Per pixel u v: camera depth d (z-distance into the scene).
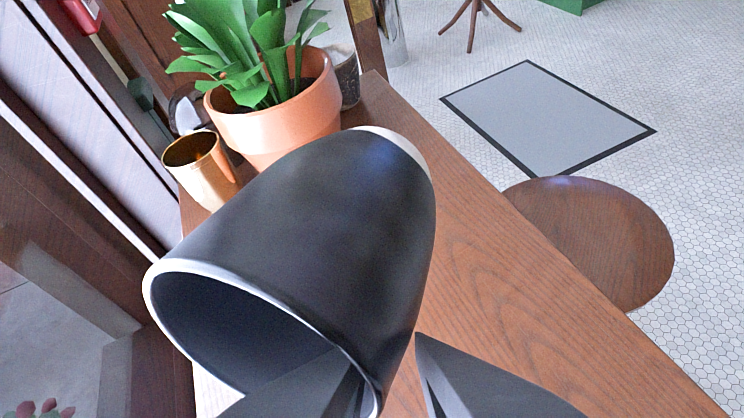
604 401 0.330
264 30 0.419
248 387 0.154
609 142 1.830
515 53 2.517
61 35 0.555
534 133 1.982
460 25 2.935
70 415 0.951
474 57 2.595
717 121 1.776
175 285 0.138
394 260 0.121
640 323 1.287
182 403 0.739
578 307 0.386
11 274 2.182
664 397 0.322
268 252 0.102
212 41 0.439
